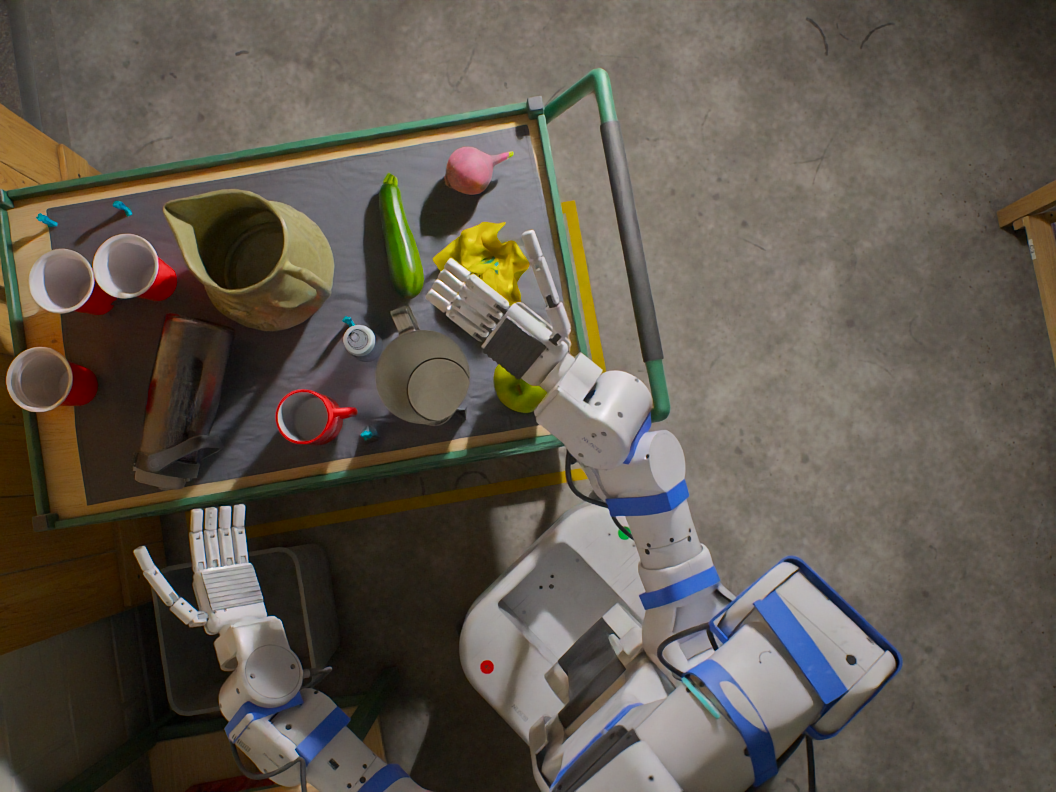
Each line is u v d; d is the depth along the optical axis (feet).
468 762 7.437
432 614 7.511
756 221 7.719
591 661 4.881
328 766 3.691
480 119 4.736
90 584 6.178
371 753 3.807
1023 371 7.641
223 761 6.647
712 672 2.632
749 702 2.554
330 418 4.348
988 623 7.509
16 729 5.402
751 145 7.761
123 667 6.854
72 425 4.653
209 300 4.689
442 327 4.682
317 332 4.680
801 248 7.705
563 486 7.578
